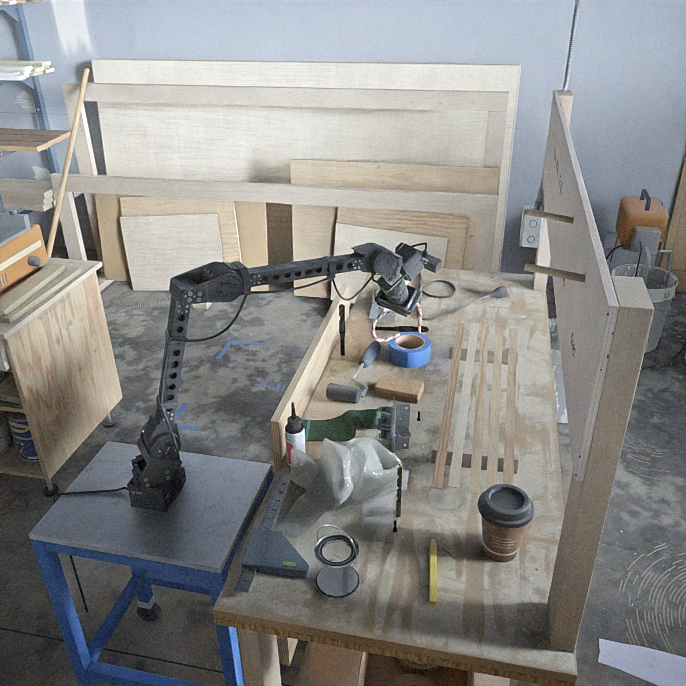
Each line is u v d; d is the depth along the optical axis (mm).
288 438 1427
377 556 1242
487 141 3423
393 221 3669
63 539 1490
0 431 2583
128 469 1690
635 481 2614
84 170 3994
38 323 2363
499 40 3594
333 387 1662
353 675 1568
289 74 3789
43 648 2022
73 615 1656
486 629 1104
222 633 1521
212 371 3355
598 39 3494
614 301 787
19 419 2485
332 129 3860
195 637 2046
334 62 3752
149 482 1524
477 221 3590
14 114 4412
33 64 4066
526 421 1590
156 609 2073
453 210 3346
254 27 3829
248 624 1145
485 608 1140
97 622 2098
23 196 4201
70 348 2562
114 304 4020
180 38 3947
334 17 3713
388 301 1751
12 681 1931
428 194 3334
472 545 1261
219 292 1413
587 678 1911
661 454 2750
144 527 1517
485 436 1543
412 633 1100
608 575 2224
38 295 2371
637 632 2037
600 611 2104
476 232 3614
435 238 3644
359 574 1206
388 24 3672
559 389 2856
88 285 2639
